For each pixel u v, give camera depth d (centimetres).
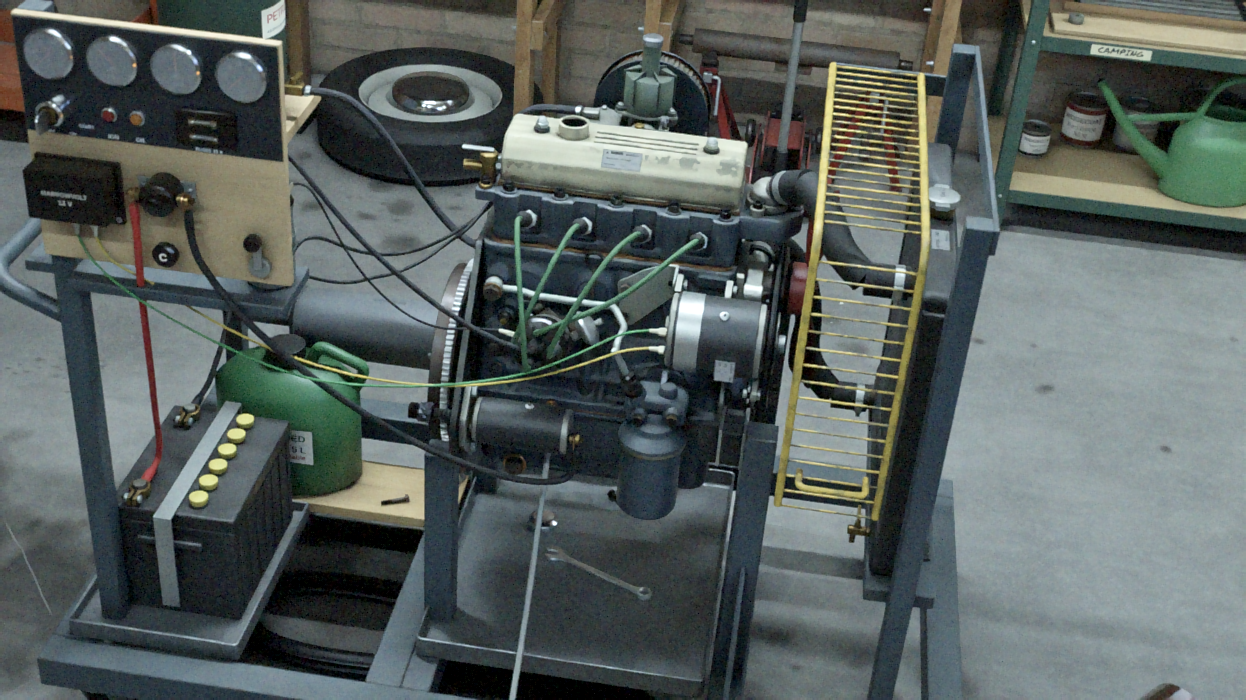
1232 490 304.0
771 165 392.2
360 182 384.5
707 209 204.1
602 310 209.7
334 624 256.9
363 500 248.5
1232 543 290.3
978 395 325.3
